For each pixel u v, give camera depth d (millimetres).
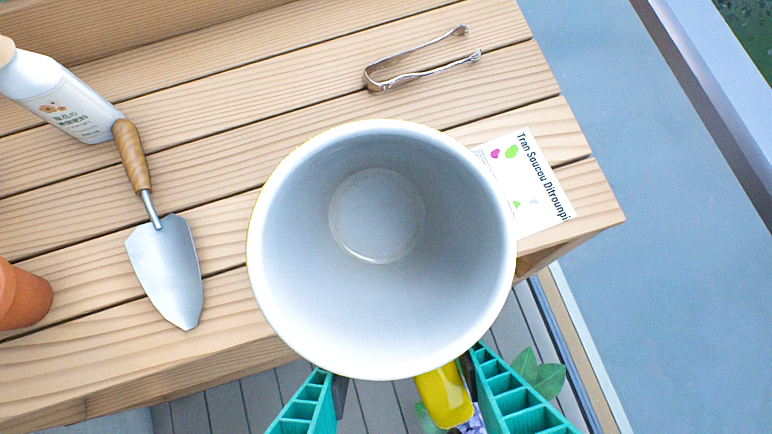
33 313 454
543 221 476
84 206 511
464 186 162
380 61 530
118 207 509
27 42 518
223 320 464
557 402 1079
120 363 456
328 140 129
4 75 410
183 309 465
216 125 534
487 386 124
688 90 377
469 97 526
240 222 495
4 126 549
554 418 106
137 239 482
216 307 468
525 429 109
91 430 915
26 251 499
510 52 542
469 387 145
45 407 449
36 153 535
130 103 549
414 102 528
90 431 911
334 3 578
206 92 548
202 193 508
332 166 193
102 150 532
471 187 153
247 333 459
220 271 486
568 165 494
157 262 479
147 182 496
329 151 148
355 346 156
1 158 536
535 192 487
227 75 554
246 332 459
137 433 1048
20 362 462
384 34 559
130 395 793
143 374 452
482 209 153
